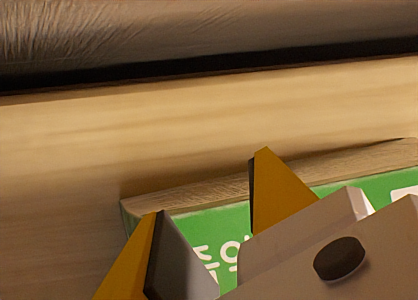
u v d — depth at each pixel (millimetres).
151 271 169
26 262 298
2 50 346
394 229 112
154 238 182
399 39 545
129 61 487
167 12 277
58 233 299
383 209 117
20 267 297
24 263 298
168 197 280
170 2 254
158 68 586
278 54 569
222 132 309
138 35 343
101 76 611
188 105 306
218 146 309
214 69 680
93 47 375
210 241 237
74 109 300
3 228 296
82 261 301
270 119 312
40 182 298
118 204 303
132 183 303
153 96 304
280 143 313
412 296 98
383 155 283
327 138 316
